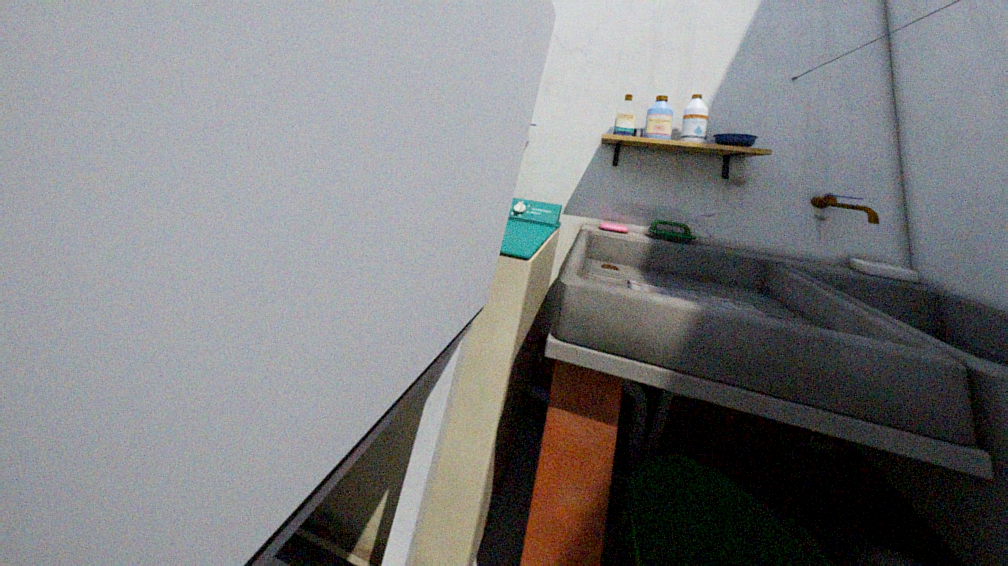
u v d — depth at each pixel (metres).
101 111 0.100
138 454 0.122
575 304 0.492
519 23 0.467
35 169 0.090
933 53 0.906
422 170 0.281
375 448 0.580
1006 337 0.612
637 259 0.899
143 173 0.111
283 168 0.160
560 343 0.480
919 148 0.902
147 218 0.114
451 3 0.284
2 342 0.090
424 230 0.300
